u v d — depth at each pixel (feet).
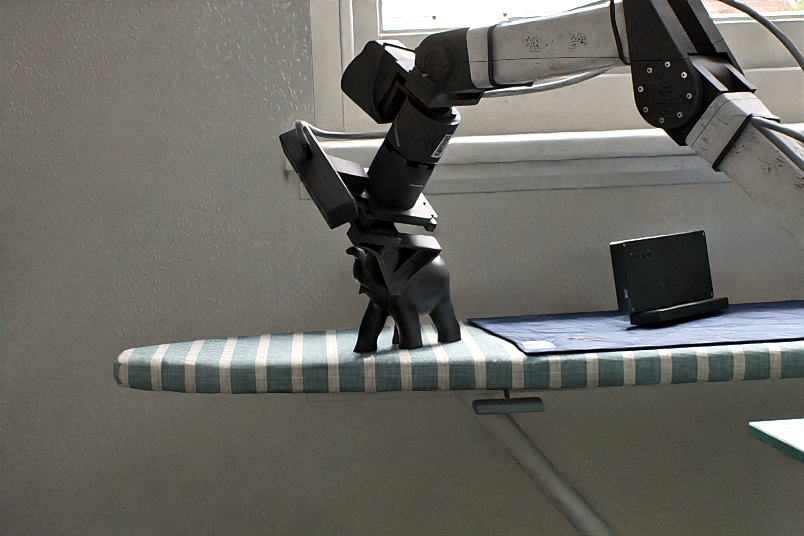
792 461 7.847
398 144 6.313
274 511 7.779
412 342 6.718
